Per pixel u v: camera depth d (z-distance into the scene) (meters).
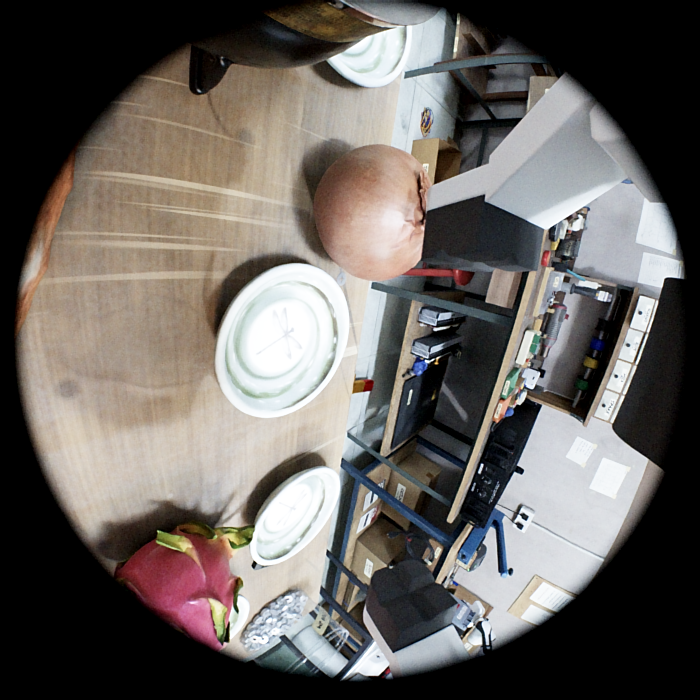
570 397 1.612
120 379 0.132
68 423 0.117
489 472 1.307
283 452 0.235
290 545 0.255
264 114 0.142
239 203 0.149
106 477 0.137
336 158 0.185
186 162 0.124
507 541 1.952
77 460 0.124
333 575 2.509
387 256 0.152
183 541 0.148
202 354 0.160
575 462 1.620
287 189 0.167
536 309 1.128
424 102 1.459
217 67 0.085
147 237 0.123
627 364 1.206
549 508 1.741
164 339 0.143
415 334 1.557
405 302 1.930
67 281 0.104
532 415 1.541
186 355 0.154
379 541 2.049
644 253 1.276
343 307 0.200
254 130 0.142
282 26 0.064
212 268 0.150
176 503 0.174
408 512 1.588
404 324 2.010
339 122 0.177
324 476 0.264
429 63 1.387
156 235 0.126
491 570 2.054
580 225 1.185
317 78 0.156
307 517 0.272
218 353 0.143
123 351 0.129
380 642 0.062
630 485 1.409
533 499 1.808
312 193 0.181
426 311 1.474
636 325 1.144
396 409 1.669
